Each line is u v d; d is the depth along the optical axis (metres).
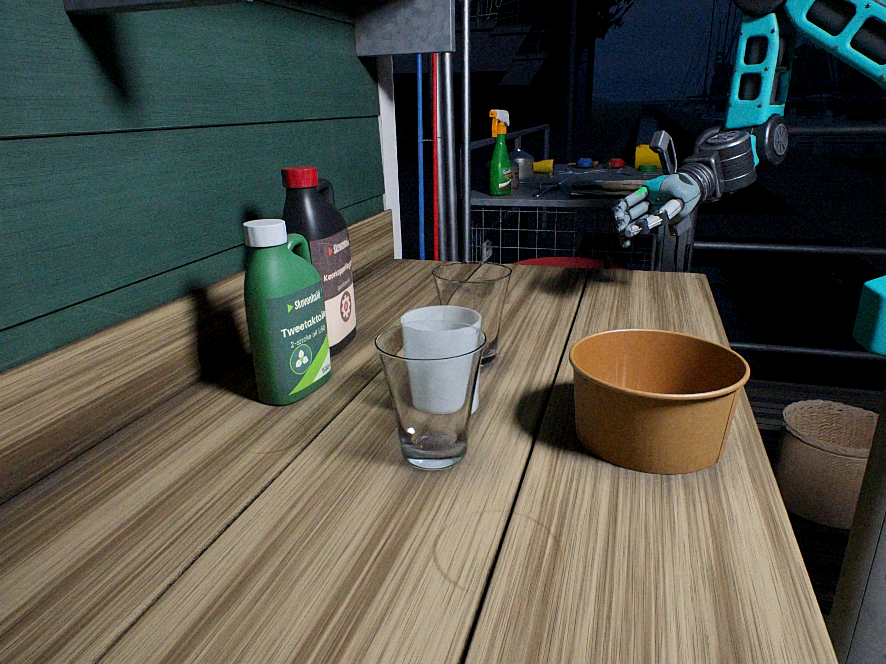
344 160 1.020
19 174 0.489
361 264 1.098
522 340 0.799
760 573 0.398
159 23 0.615
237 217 0.756
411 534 0.443
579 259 1.510
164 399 0.651
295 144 0.874
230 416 0.620
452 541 0.435
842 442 1.900
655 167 2.173
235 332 0.760
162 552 0.431
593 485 0.494
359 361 0.746
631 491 0.485
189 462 0.541
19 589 0.401
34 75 0.492
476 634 0.358
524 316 0.889
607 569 0.405
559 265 1.459
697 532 0.437
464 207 1.630
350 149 1.039
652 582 0.393
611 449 0.517
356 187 1.067
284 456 0.546
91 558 0.427
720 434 0.504
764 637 0.351
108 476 0.523
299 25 0.861
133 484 0.511
